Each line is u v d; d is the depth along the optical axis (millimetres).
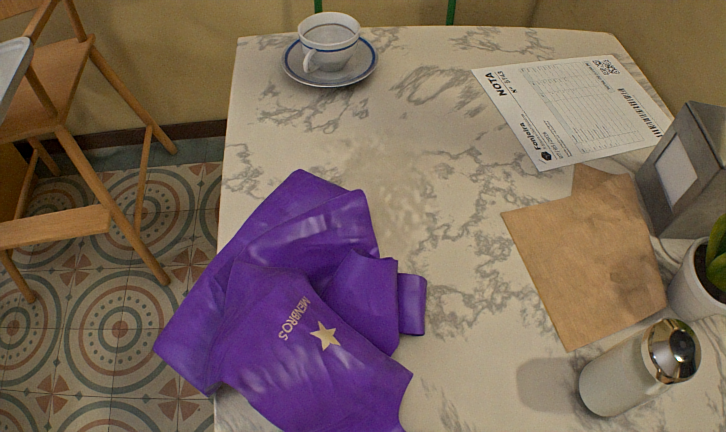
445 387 405
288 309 343
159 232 1346
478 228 504
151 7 1116
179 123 1507
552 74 666
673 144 470
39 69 912
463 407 395
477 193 531
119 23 1138
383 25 1265
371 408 354
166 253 1307
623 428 379
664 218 486
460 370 415
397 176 540
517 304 453
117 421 1024
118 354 1125
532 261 480
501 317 445
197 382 395
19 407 1010
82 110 1386
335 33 646
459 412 392
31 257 1275
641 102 644
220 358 316
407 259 480
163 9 1129
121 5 1091
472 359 421
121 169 1484
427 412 392
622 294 452
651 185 514
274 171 541
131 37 1186
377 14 1231
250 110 599
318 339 334
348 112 599
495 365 417
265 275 375
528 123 599
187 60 1291
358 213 458
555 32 740
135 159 1510
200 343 415
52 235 958
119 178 1461
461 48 692
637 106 638
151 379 1095
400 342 429
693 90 656
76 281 1239
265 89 623
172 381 1096
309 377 318
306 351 325
